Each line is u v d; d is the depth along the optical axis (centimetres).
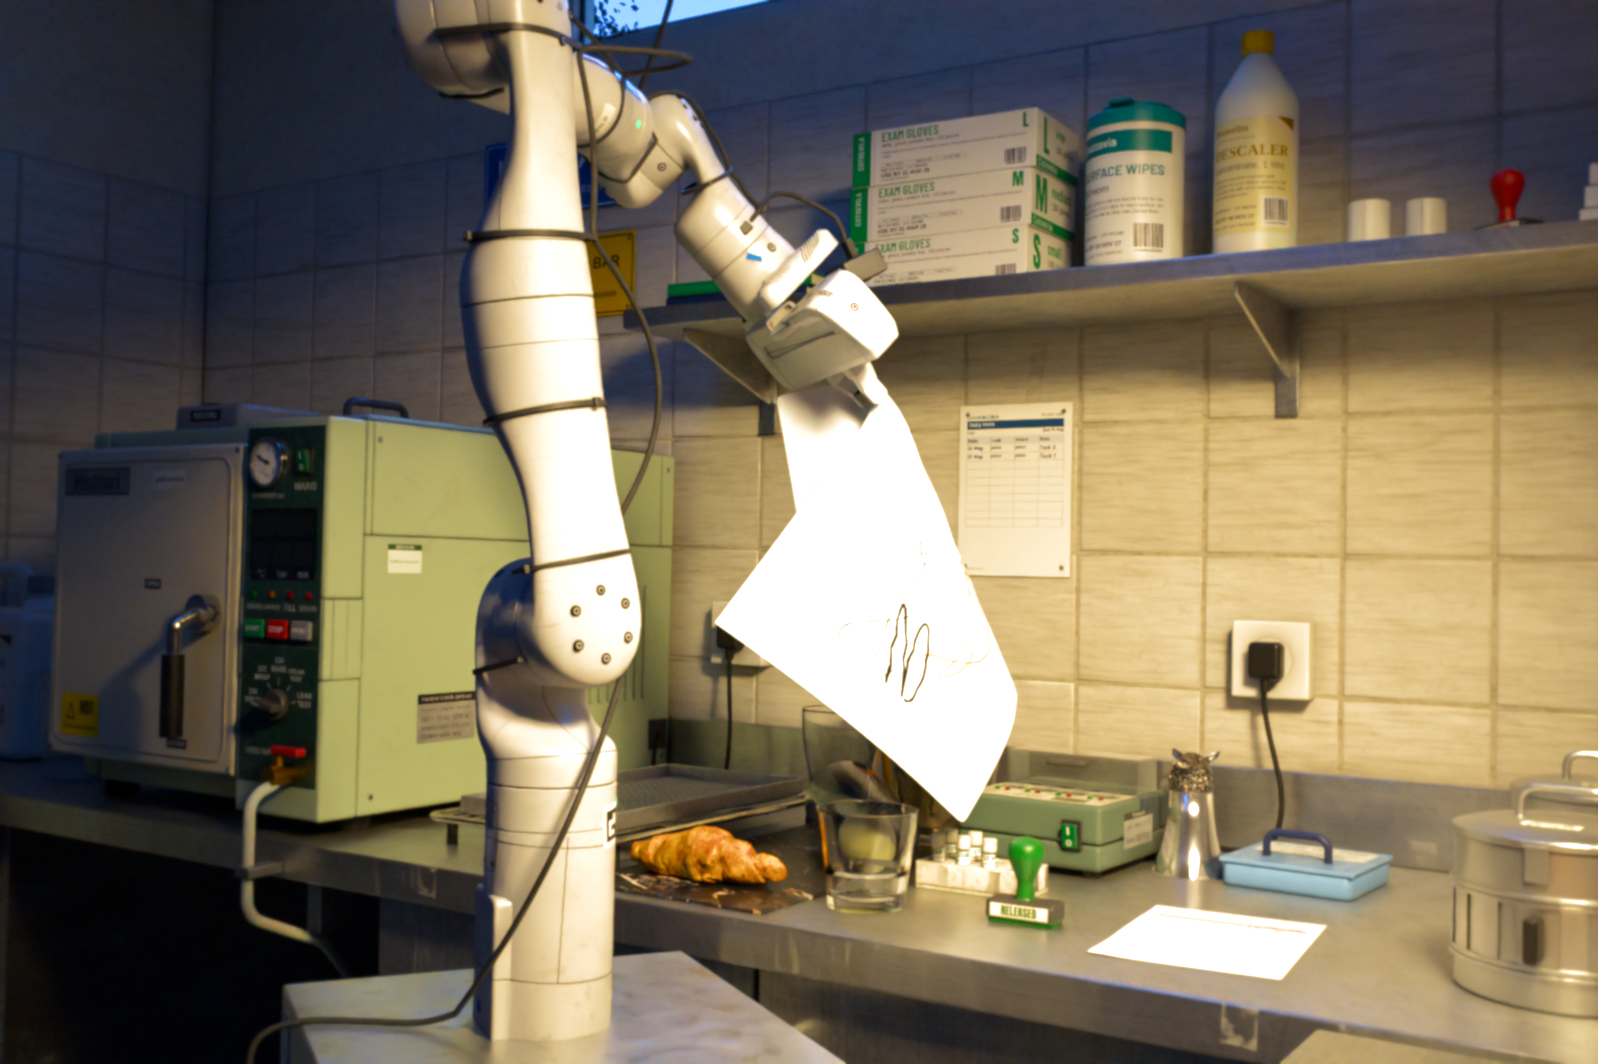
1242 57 165.3
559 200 104.9
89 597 186.3
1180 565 178.1
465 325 106.2
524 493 105.1
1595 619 154.8
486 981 107.4
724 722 209.4
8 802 191.4
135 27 264.7
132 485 182.4
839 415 146.2
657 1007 114.6
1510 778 158.5
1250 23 175.8
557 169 104.8
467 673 181.1
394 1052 102.8
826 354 139.6
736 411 212.6
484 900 108.7
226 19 275.9
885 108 201.4
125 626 182.2
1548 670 157.0
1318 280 154.0
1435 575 163.1
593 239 107.9
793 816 187.0
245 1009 229.2
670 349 219.2
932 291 171.3
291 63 265.9
